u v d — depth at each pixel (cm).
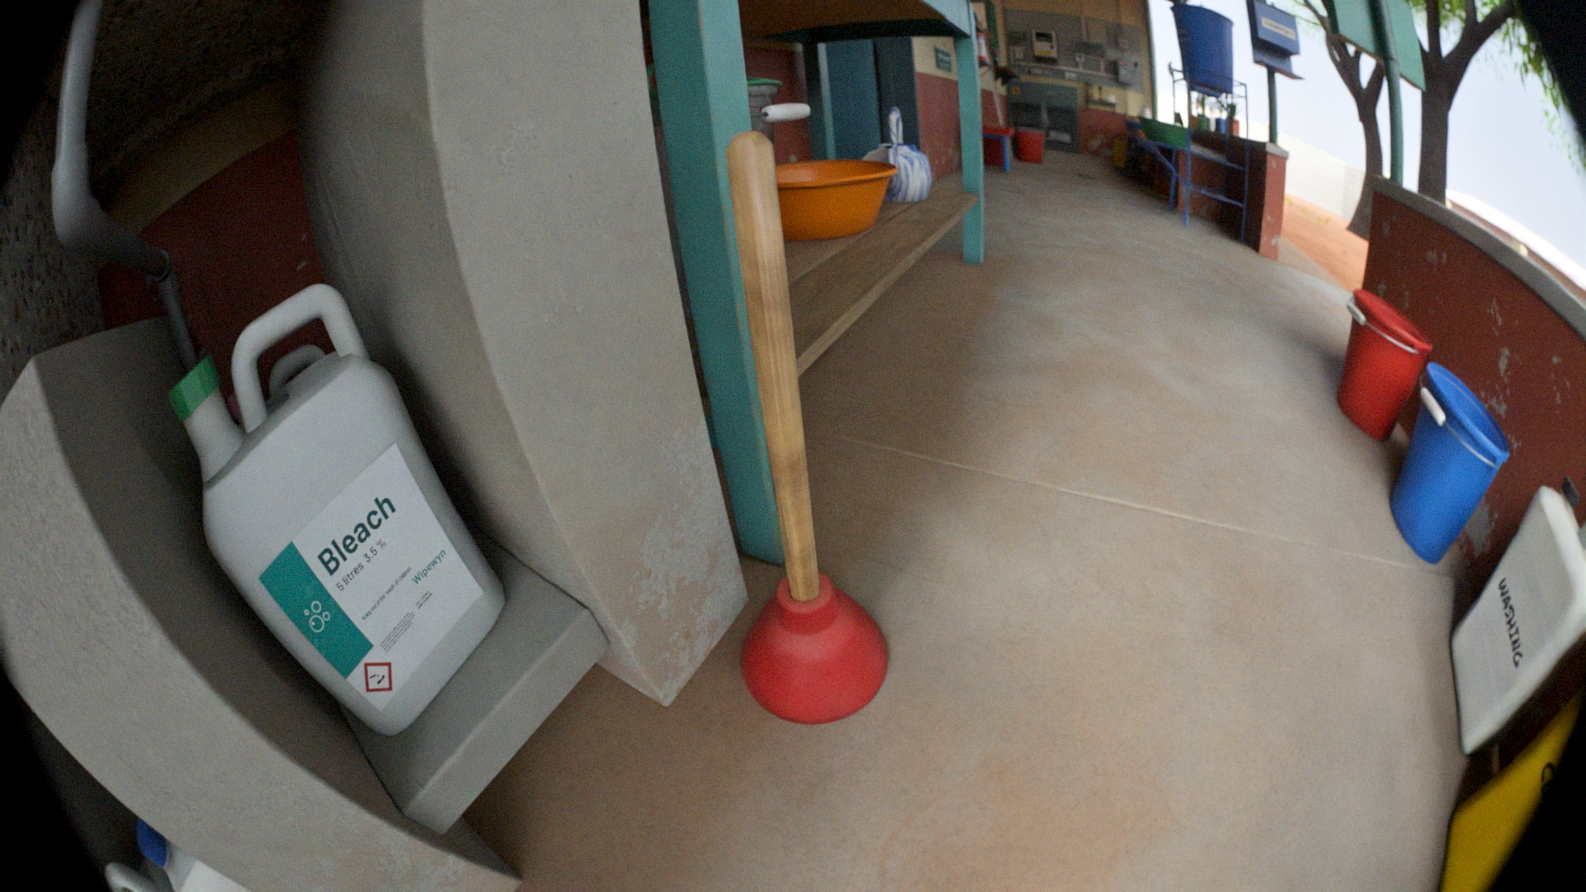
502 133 19.3
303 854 8.1
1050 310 106.3
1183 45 145.6
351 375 21.4
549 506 28.0
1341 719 21.0
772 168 22.4
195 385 11.6
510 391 24.1
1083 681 38.9
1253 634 35.9
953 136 284.7
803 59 121.2
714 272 39.3
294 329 19.4
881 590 52.2
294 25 16.9
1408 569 28.3
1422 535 27.6
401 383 35.2
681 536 40.1
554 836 29.8
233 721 7.6
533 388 25.4
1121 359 86.4
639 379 32.8
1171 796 25.9
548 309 25.2
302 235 36.6
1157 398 74.7
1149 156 305.0
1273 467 55.5
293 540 16.9
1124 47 384.4
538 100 20.4
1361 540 37.7
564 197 24.1
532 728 29.7
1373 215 57.9
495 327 22.4
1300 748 22.0
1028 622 45.9
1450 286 26.6
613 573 33.6
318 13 16.5
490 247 21.0
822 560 56.5
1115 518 55.1
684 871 28.4
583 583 32.4
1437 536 23.8
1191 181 214.1
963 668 43.1
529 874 25.9
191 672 6.0
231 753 6.7
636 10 23.2
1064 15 403.6
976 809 31.1
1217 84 142.1
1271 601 38.1
